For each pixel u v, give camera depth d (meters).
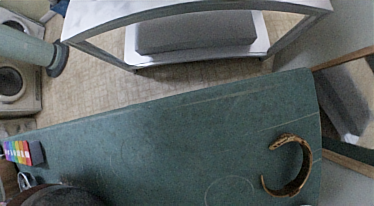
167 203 0.127
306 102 0.114
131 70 0.910
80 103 1.069
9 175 0.145
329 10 0.261
